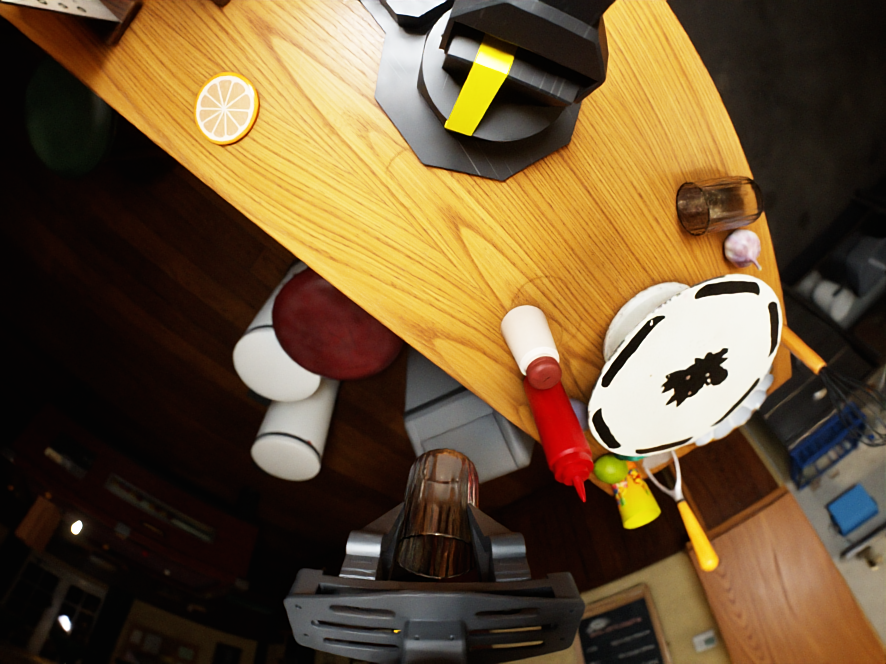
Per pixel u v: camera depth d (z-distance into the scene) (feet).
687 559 4.945
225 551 6.793
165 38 0.811
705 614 4.010
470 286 1.420
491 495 8.726
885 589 2.039
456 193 1.209
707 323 1.084
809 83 3.072
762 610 2.533
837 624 1.773
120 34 0.750
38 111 1.516
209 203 4.442
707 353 1.165
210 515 7.121
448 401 3.751
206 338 5.773
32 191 3.880
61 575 7.787
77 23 0.690
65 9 0.492
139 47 0.809
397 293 1.433
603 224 1.268
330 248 1.316
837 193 4.046
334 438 7.274
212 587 6.791
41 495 5.099
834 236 4.555
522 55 0.595
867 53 2.488
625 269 1.376
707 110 0.977
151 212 4.424
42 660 3.042
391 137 1.094
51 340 5.732
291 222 1.251
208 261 4.952
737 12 2.736
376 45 0.916
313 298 2.580
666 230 1.271
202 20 0.800
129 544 5.948
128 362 6.088
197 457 7.875
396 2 0.717
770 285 1.406
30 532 4.434
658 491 6.306
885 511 2.584
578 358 1.642
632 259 1.350
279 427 4.532
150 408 6.869
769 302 1.033
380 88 0.973
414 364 4.644
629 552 5.922
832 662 1.580
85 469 5.380
